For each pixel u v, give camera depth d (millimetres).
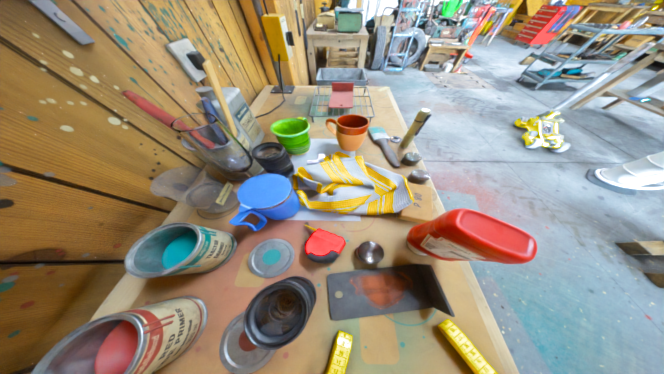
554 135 1607
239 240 305
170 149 363
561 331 818
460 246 181
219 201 297
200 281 263
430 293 242
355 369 204
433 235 202
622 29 1988
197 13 423
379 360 209
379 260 260
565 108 2306
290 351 214
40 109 204
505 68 3402
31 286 199
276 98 683
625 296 912
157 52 332
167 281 263
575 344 788
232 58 564
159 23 335
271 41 540
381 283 259
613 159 1632
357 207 328
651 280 960
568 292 922
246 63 649
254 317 168
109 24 262
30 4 195
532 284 946
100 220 257
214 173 413
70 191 227
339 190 322
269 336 160
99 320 169
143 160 313
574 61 2259
